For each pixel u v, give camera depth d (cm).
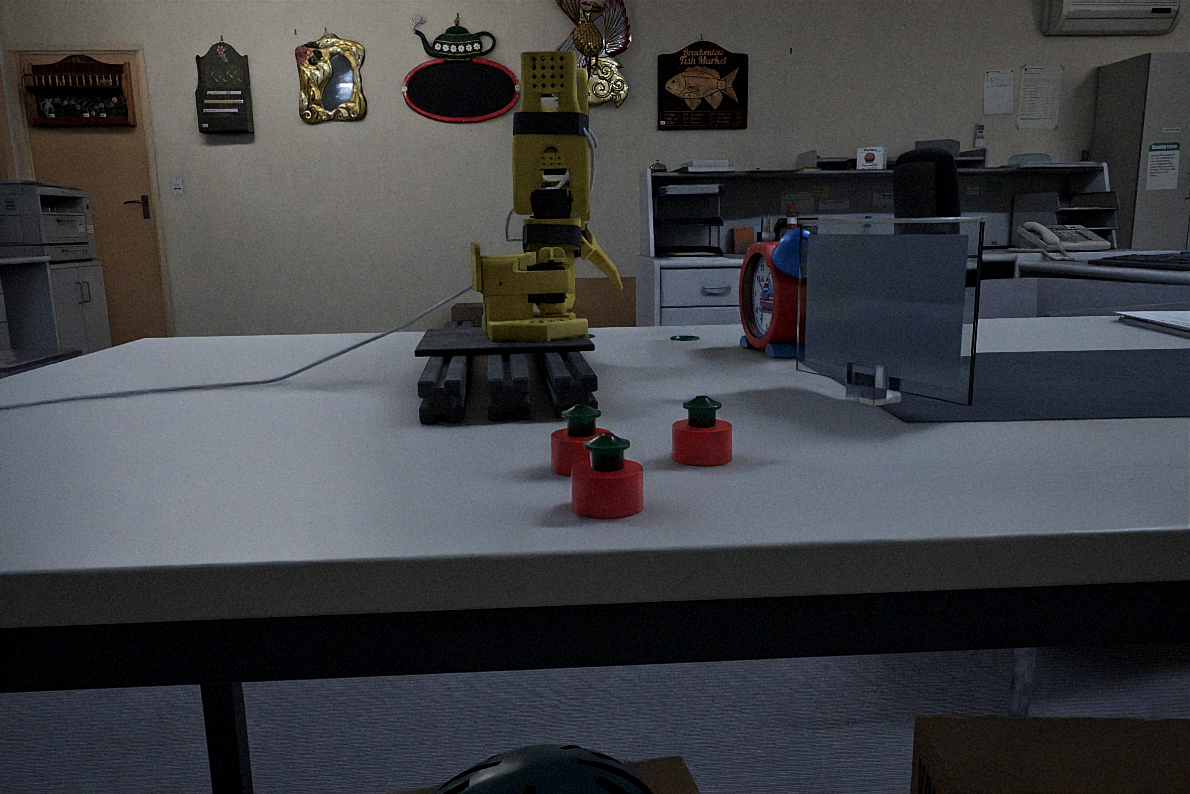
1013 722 100.5
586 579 36.4
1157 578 37.9
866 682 167.1
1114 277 275.2
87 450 54.3
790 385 71.9
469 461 50.2
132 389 75.1
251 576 35.5
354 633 42.4
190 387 74.1
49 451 54.2
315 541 37.8
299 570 35.6
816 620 43.7
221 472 48.8
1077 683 165.5
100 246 593.1
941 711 156.8
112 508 42.7
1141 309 144.3
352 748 148.6
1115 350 87.2
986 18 597.1
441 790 86.2
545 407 64.8
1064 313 139.2
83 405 68.5
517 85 584.5
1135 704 158.0
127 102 568.0
